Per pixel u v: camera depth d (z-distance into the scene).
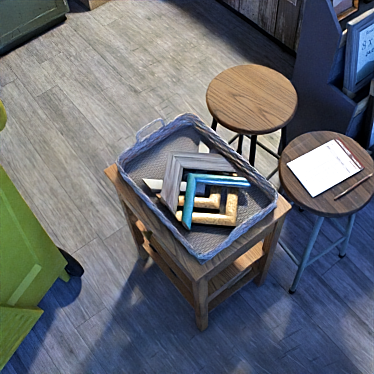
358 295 1.879
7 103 2.558
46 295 1.958
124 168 1.432
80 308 1.922
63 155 2.341
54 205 2.192
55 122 2.459
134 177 1.413
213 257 1.272
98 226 2.122
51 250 1.643
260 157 2.269
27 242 1.491
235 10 2.813
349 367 1.725
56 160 2.328
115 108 2.483
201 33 2.761
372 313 1.833
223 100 1.626
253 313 1.873
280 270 1.964
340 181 1.426
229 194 1.342
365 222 2.054
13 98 2.575
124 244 2.068
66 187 2.241
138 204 1.371
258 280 1.873
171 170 1.360
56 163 2.318
